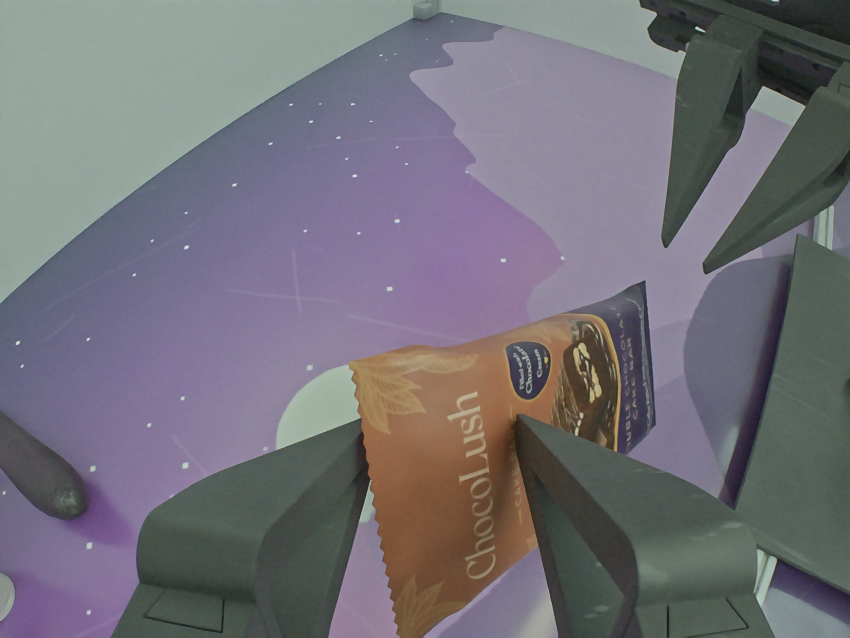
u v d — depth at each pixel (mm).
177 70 598
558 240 549
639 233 554
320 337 479
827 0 146
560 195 595
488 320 486
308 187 614
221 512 75
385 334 479
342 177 623
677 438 405
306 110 727
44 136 486
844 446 360
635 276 516
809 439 367
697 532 67
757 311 484
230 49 650
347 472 113
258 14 657
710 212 577
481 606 335
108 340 482
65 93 484
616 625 69
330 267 532
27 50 423
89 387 448
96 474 395
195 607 65
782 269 520
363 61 823
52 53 447
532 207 582
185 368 460
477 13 925
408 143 664
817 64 154
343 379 451
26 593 327
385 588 344
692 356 454
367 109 722
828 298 459
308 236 561
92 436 417
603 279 514
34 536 357
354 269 529
